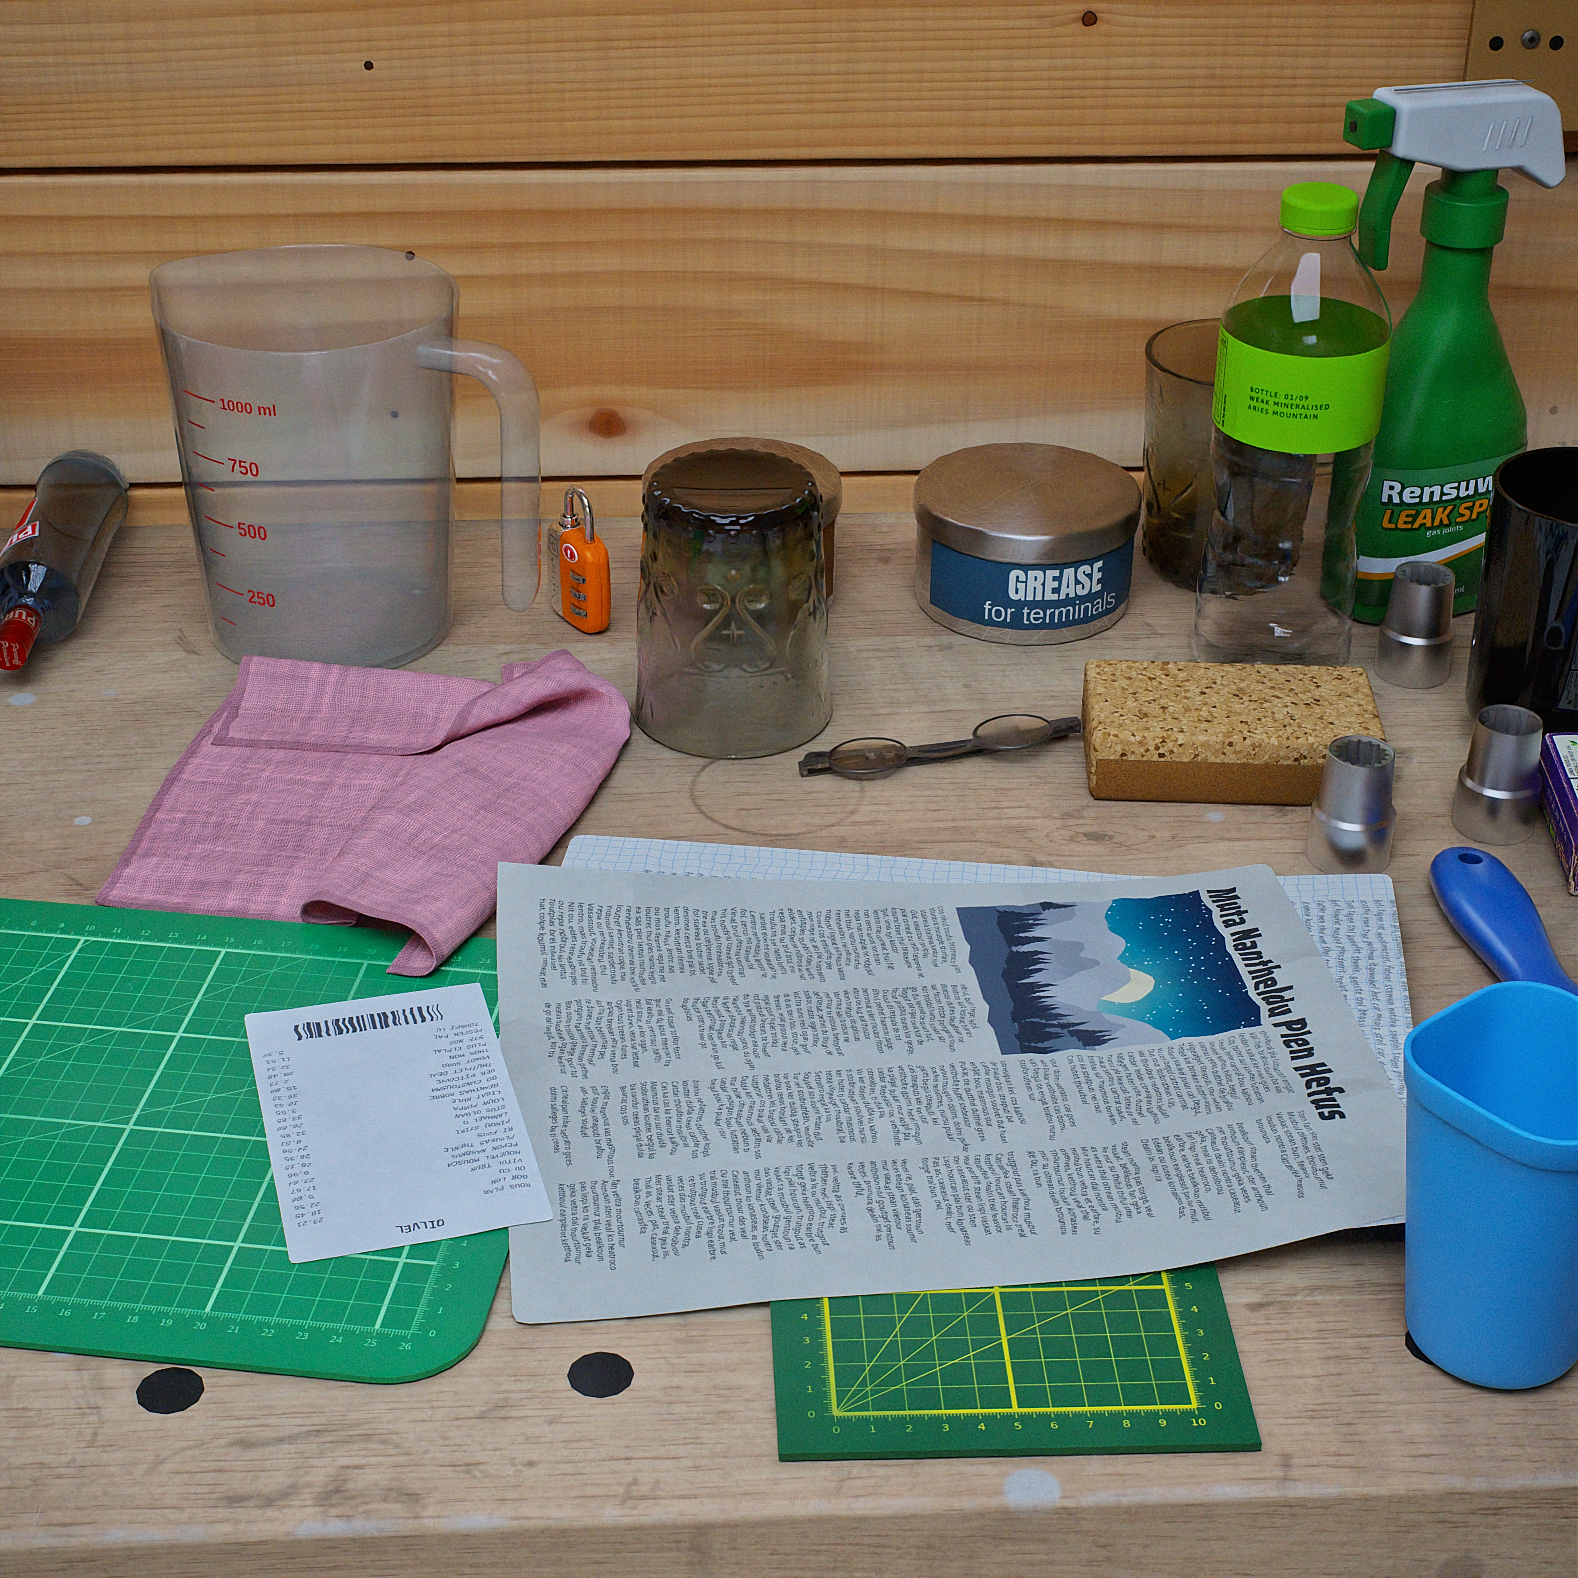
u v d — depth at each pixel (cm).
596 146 119.9
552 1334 81.3
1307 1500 76.6
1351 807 101.5
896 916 99.8
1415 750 110.8
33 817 105.3
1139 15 118.6
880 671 115.8
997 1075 91.5
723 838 104.6
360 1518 75.1
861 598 121.4
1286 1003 94.0
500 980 95.6
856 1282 82.8
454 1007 94.5
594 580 116.4
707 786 107.8
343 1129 88.8
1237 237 123.9
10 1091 90.4
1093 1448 77.2
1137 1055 92.3
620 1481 76.4
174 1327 80.9
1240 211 123.3
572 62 118.0
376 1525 75.0
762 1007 94.8
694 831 105.0
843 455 128.0
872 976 96.6
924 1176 87.0
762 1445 77.6
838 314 124.6
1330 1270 84.1
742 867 102.6
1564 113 119.3
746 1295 82.3
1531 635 105.9
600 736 109.6
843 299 124.2
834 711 112.9
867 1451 77.0
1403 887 102.3
